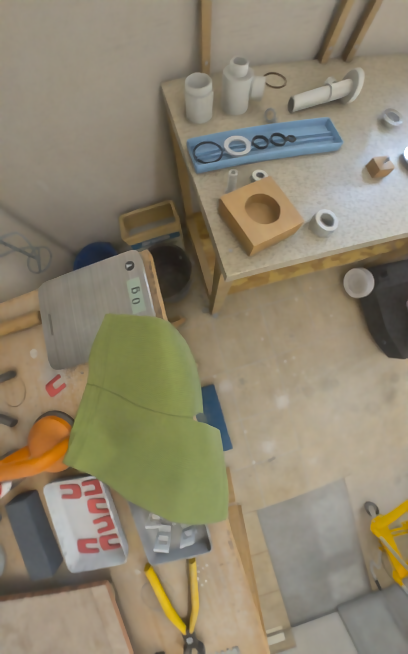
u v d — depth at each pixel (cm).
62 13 24.3
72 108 37.6
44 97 33.8
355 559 94.6
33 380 28.1
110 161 54.3
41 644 20.9
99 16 25.9
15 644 20.8
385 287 95.0
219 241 32.8
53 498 25.0
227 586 24.6
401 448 101.4
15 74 28.9
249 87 31.8
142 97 40.2
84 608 21.7
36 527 23.5
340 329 109.5
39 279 66.7
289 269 89.4
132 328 26.9
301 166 34.9
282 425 103.5
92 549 24.7
